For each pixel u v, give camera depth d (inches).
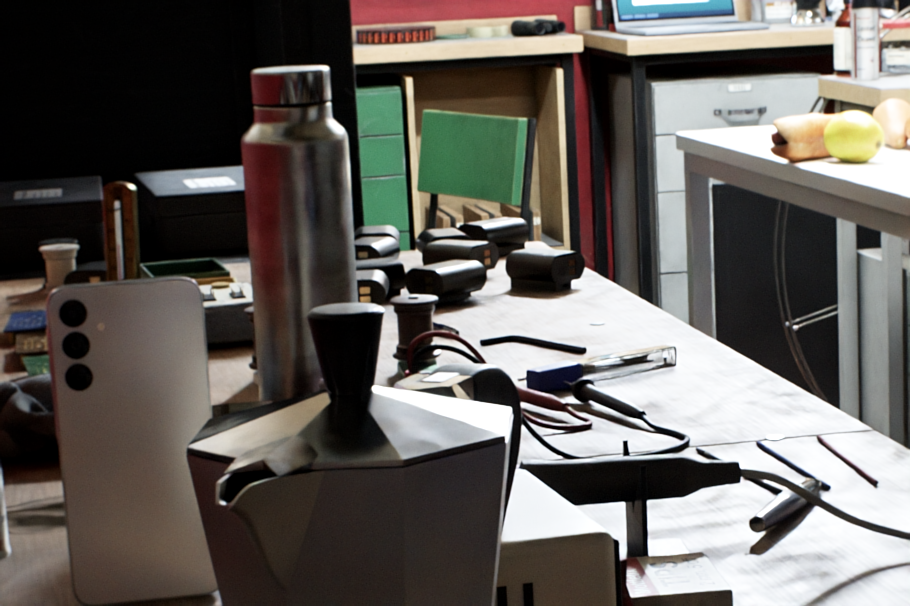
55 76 127.74
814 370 215.83
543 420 64.31
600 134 249.35
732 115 231.90
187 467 48.27
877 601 46.63
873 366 183.37
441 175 208.18
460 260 84.93
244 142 63.25
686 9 240.10
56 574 51.07
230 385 70.96
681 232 234.69
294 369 63.92
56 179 118.28
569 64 238.98
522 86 248.04
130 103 128.98
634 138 232.69
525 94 248.30
